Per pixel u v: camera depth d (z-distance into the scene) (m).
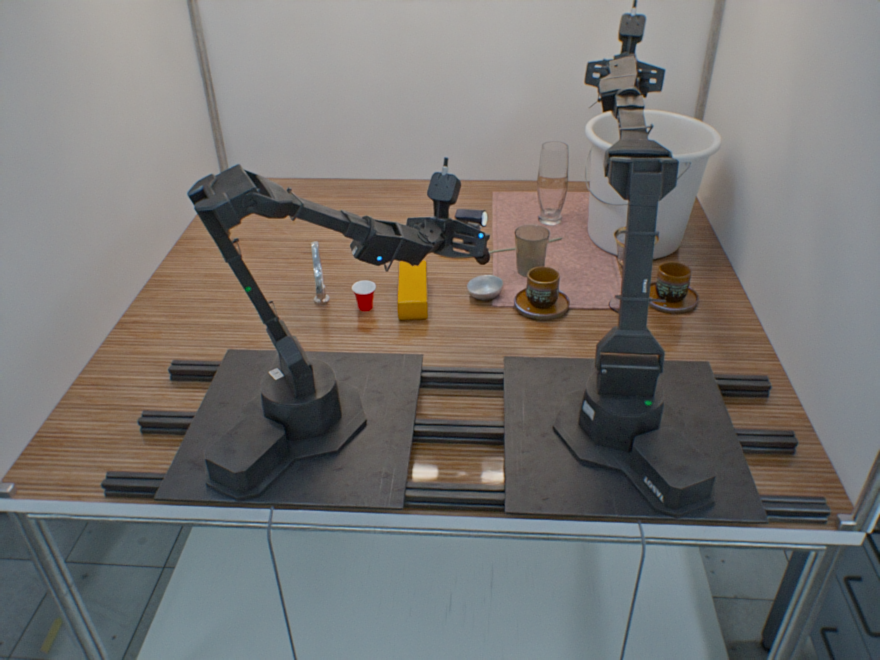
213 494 1.144
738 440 1.222
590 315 1.590
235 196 0.984
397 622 1.767
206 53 2.012
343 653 1.705
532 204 2.024
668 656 1.686
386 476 1.169
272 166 2.190
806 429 1.292
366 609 1.797
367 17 1.938
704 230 1.895
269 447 1.149
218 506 1.172
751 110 1.641
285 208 1.034
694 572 1.868
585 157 2.113
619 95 1.272
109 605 2.080
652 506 1.103
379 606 1.803
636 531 1.139
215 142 2.138
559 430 1.235
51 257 1.353
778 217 1.475
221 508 1.171
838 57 1.234
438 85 2.025
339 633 1.746
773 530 1.119
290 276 1.743
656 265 1.756
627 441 1.178
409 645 1.718
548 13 1.904
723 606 2.045
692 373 1.366
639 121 1.223
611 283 1.686
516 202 2.036
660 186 1.087
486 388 1.390
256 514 1.173
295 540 1.970
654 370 1.159
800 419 1.314
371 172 2.180
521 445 1.220
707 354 1.472
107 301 1.556
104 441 1.297
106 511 1.192
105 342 1.539
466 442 1.272
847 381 1.179
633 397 1.189
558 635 1.733
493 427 1.273
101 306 1.533
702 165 1.653
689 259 1.777
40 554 1.282
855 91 1.174
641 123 1.218
